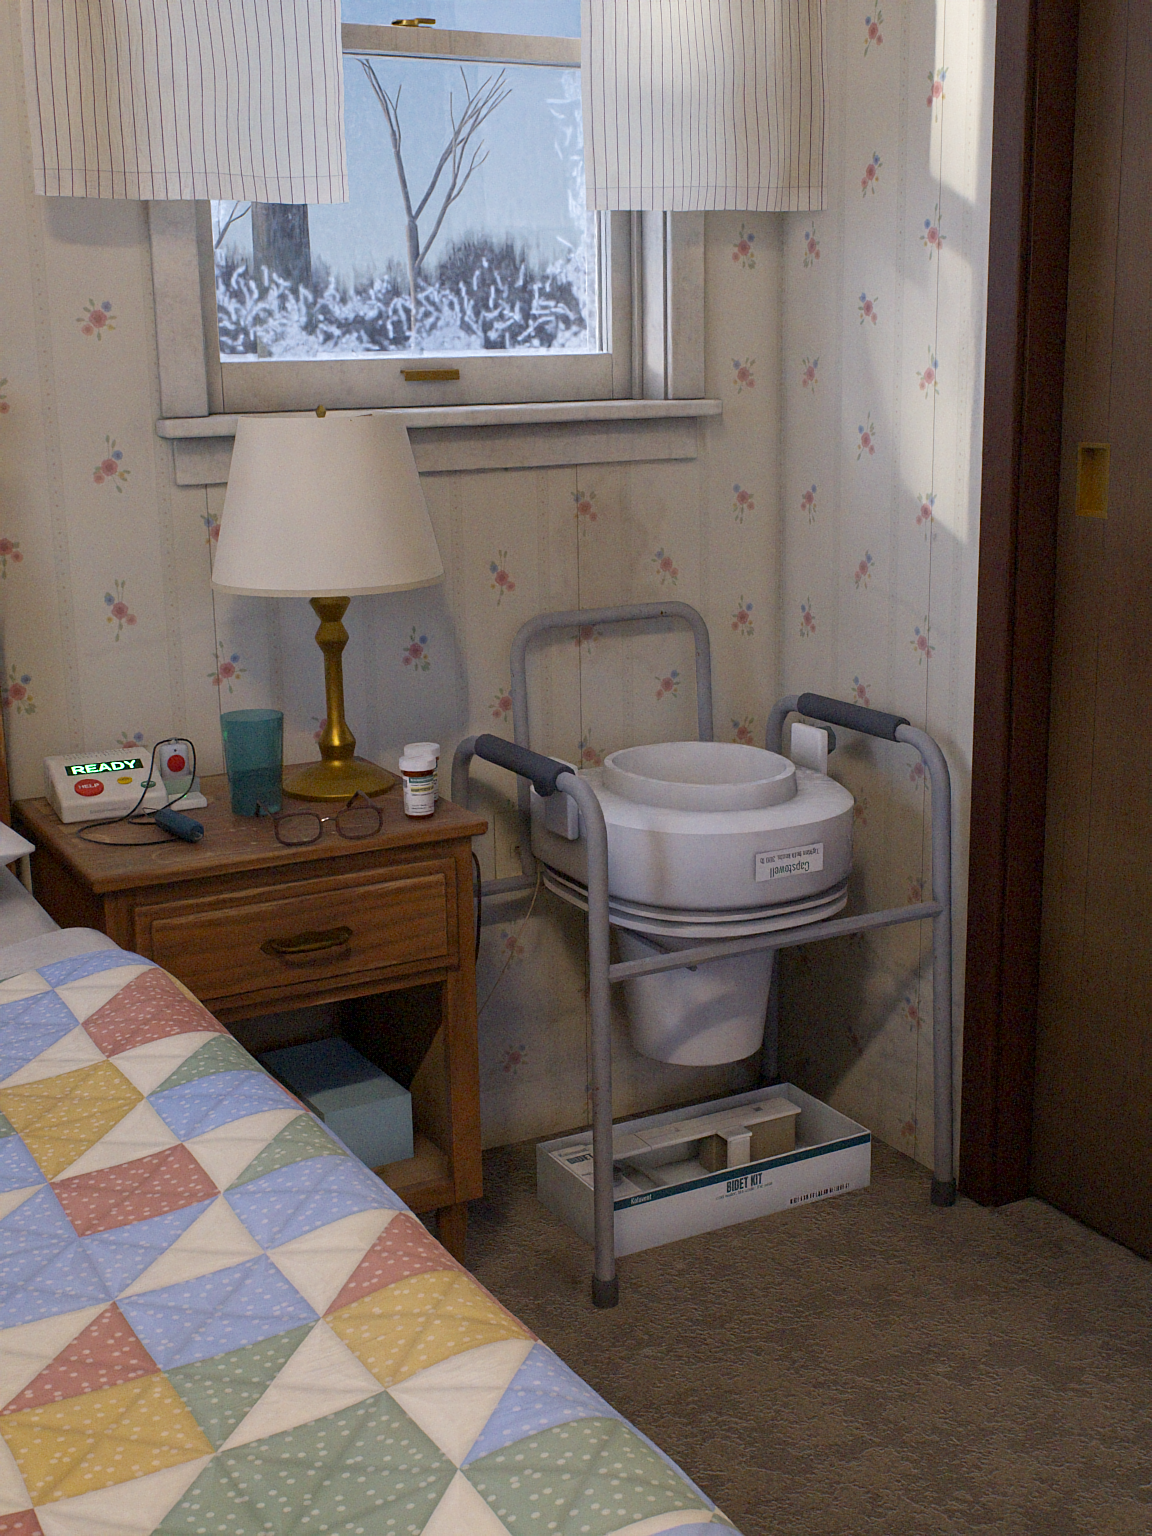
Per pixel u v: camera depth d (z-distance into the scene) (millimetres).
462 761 2445
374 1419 873
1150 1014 2258
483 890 2517
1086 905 2334
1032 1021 2446
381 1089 2271
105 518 2246
